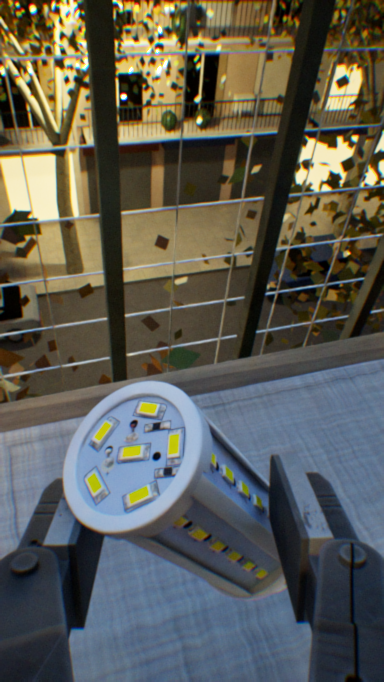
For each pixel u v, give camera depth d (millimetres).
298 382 328
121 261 323
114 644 218
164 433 112
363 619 82
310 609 103
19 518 255
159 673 213
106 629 222
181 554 121
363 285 428
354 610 84
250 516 125
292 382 328
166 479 105
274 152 308
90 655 214
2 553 243
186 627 224
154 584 237
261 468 283
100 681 209
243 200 372
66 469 117
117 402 122
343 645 72
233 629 226
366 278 423
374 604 85
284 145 296
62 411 301
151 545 109
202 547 123
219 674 215
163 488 104
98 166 272
